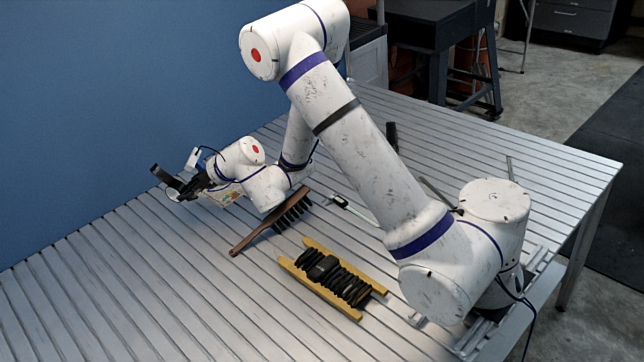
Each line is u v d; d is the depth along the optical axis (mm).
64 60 1382
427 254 898
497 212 987
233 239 1482
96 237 1569
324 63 916
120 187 1671
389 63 3398
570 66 3897
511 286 1105
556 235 1336
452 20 2535
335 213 1526
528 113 3384
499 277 976
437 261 897
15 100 1330
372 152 908
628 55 3935
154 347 1190
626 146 2922
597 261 2231
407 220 914
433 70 2653
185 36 1629
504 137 1762
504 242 972
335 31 976
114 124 1566
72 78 1417
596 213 1668
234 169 1367
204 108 1799
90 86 1464
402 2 2746
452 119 1910
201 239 1517
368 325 1168
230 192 1684
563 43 4279
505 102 3547
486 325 1096
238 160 1348
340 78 932
